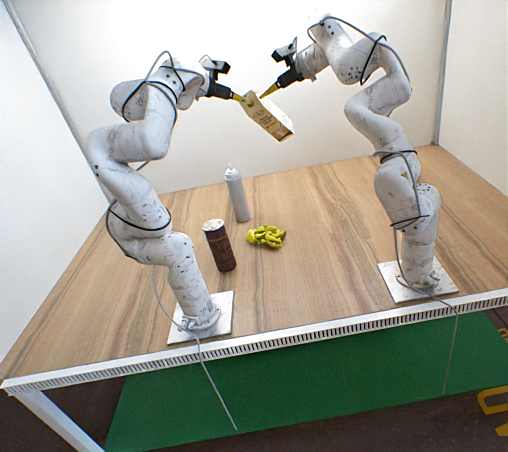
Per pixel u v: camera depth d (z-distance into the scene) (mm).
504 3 1262
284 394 1606
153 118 746
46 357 1108
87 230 1730
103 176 764
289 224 1533
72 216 1630
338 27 980
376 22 1625
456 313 1018
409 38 1678
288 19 1581
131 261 1486
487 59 1416
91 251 1605
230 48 1624
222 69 1093
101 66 1610
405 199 867
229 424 1528
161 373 1803
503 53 1316
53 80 1622
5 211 1247
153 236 888
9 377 1063
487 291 1061
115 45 1568
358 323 1037
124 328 1162
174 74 906
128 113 800
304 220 1541
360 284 1164
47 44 1539
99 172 762
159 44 1584
